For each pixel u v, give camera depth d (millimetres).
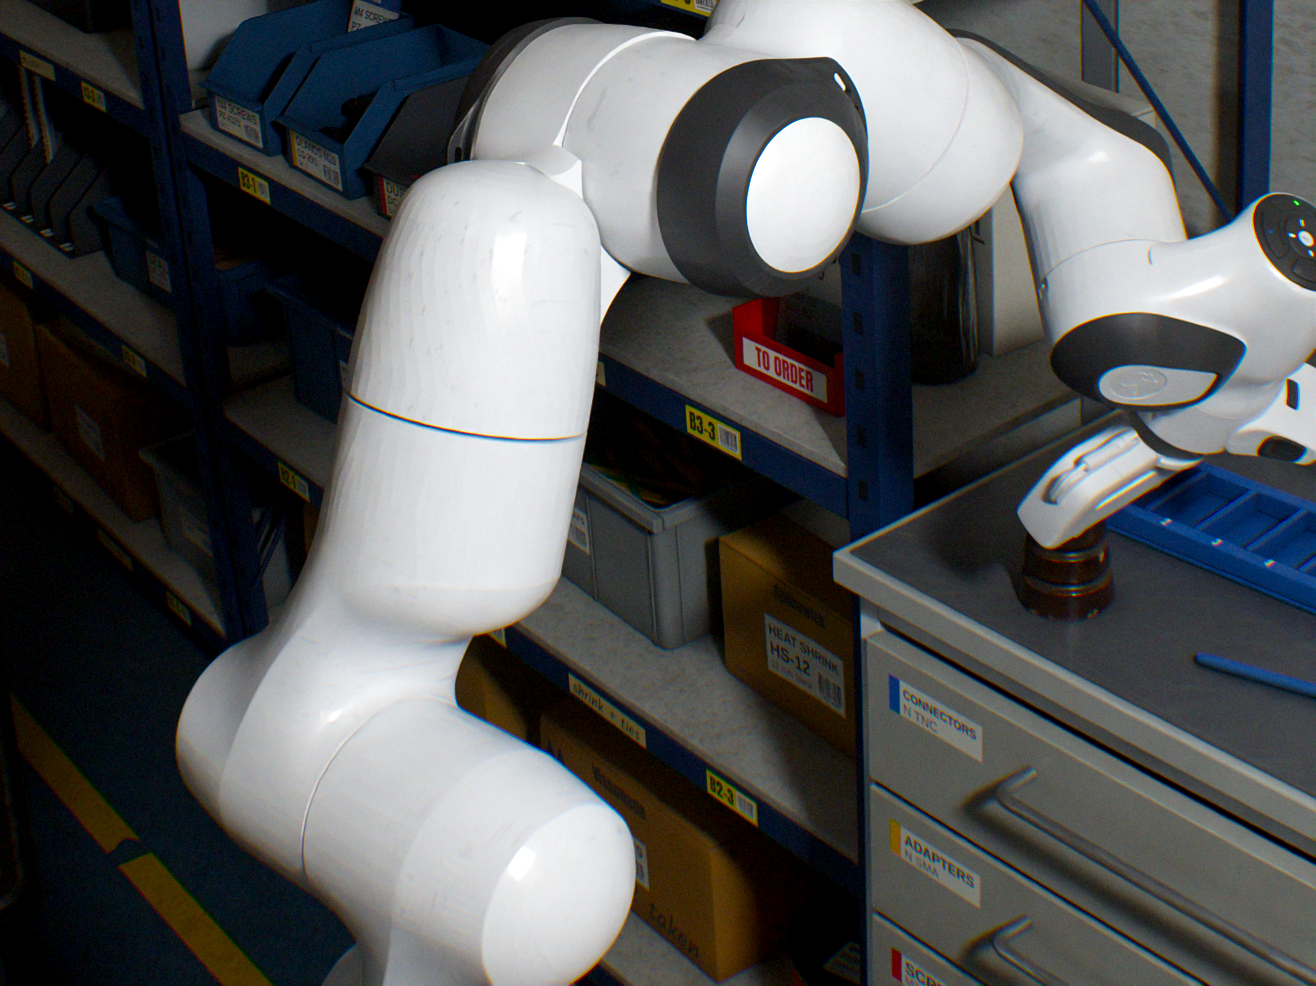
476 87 1033
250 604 2897
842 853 1870
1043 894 1505
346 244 2391
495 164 948
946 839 1587
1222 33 1995
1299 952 1299
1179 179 2080
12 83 3716
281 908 2631
